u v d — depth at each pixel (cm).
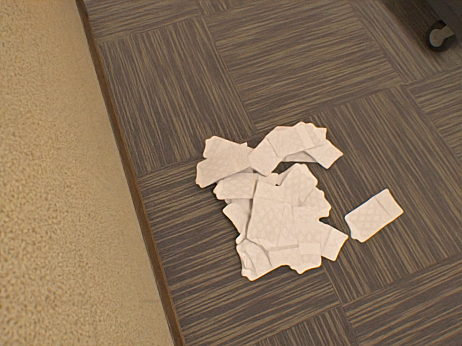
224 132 94.9
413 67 104.7
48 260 28.1
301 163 91.3
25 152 31.0
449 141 94.4
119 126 94.6
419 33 110.3
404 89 101.3
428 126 96.3
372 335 74.7
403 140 94.4
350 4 115.3
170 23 111.2
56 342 24.8
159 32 109.6
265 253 79.1
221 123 96.1
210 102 98.9
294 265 78.2
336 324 75.5
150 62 104.6
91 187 48.1
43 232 29.0
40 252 27.2
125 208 66.2
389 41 108.8
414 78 103.0
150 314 55.6
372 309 76.8
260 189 81.8
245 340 74.1
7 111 30.4
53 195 33.9
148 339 49.2
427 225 84.7
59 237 31.8
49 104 43.0
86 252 37.2
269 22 111.7
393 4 115.5
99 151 61.3
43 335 23.5
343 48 107.5
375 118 97.2
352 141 94.1
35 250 26.6
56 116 43.8
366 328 75.2
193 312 76.3
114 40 108.1
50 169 35.5
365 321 75.8
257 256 78.9
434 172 90.5
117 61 104.7
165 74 102.8
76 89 60.8
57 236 31.4
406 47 107.9
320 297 77.7
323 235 81.6
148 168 90.3
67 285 29.9
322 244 81.2
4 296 21.0
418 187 88.8
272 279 79.2
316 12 113.7
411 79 102.8
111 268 43.9
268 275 79.6
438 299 77.8
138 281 55.7
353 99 99.7
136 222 72.2
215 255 81.3
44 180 33.0
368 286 78.8
